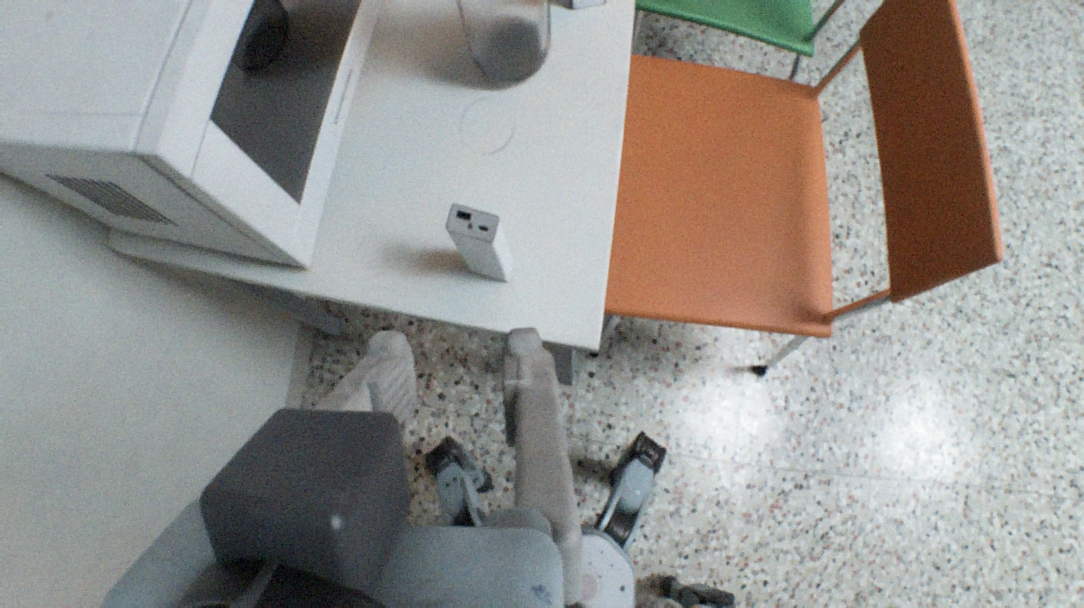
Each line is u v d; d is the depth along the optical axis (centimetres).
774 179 83.5
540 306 52.7
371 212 56.3
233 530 7.9
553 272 53.3
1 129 32.1
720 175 84.4
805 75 136.6
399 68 60.1
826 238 80.6
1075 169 123.2
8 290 46.6
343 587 7.9
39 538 52.1
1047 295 115.9
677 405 120.8
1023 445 108.1
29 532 50.8
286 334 119.0
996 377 112.9
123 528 66.7
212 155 35.7
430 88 59.1
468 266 52.5
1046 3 137.1
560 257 53.5
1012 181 124.3
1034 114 128.4
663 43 141.7
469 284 53.7
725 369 121.5
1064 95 128.9
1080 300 114.6
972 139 45.6
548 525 12.3
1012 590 100.7
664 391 121.7
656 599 111.5
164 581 8.4
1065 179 122.8
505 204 55.2
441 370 127.1
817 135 84.6
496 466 121.2
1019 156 125.8
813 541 110.4
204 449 89.5
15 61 33.7
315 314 116.6
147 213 45.6
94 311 60.1
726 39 140.7
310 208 52.5
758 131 85.6
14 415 48.4
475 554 9.9
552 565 9.9
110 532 63.9
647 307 80.8
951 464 109.7
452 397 125.5
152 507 73.9
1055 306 115.0
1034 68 131.9
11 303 47.1
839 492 112.2
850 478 112.6
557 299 52.7
